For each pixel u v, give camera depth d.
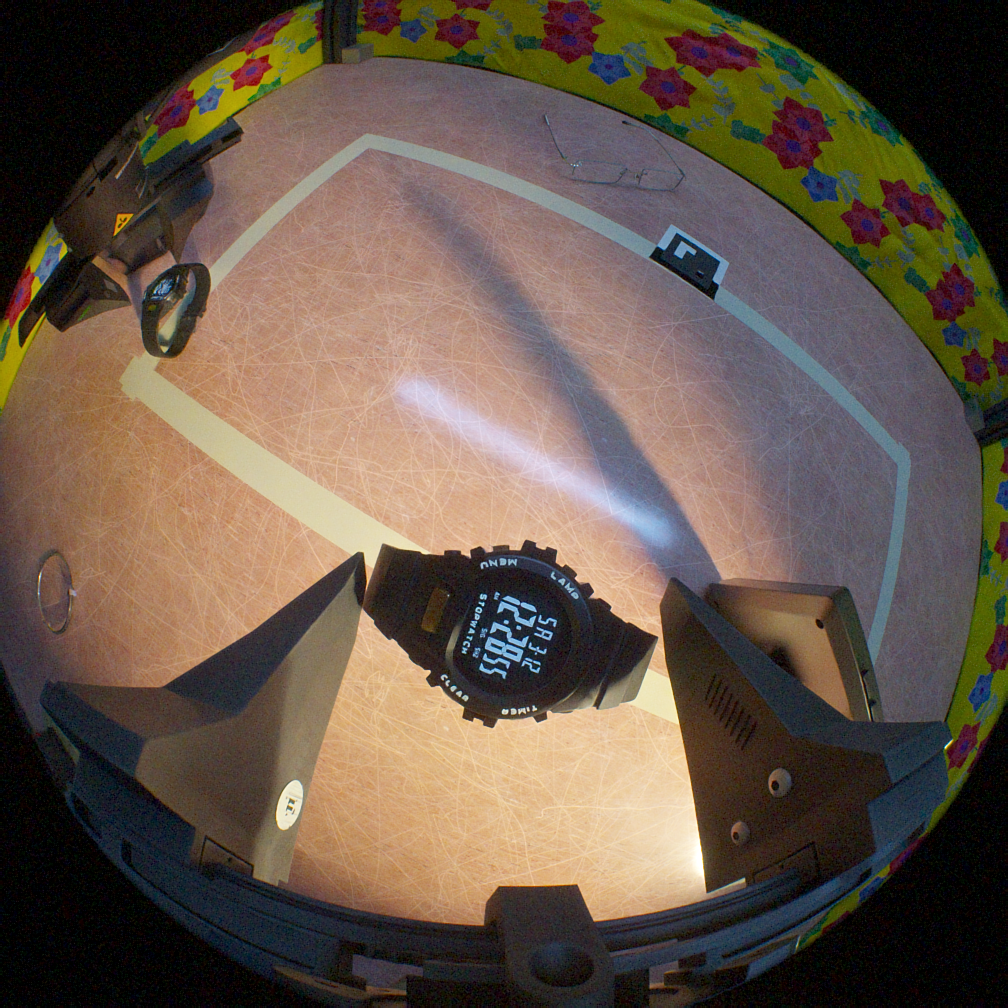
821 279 0.382
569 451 0.291
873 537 0.317
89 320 0.263
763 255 0.370
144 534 0.241
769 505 0.305
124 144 0.063
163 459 0.253
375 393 0.283
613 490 0.290
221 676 0.058
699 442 0.306
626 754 0.255
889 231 0.317
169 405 0.261
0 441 0.215
